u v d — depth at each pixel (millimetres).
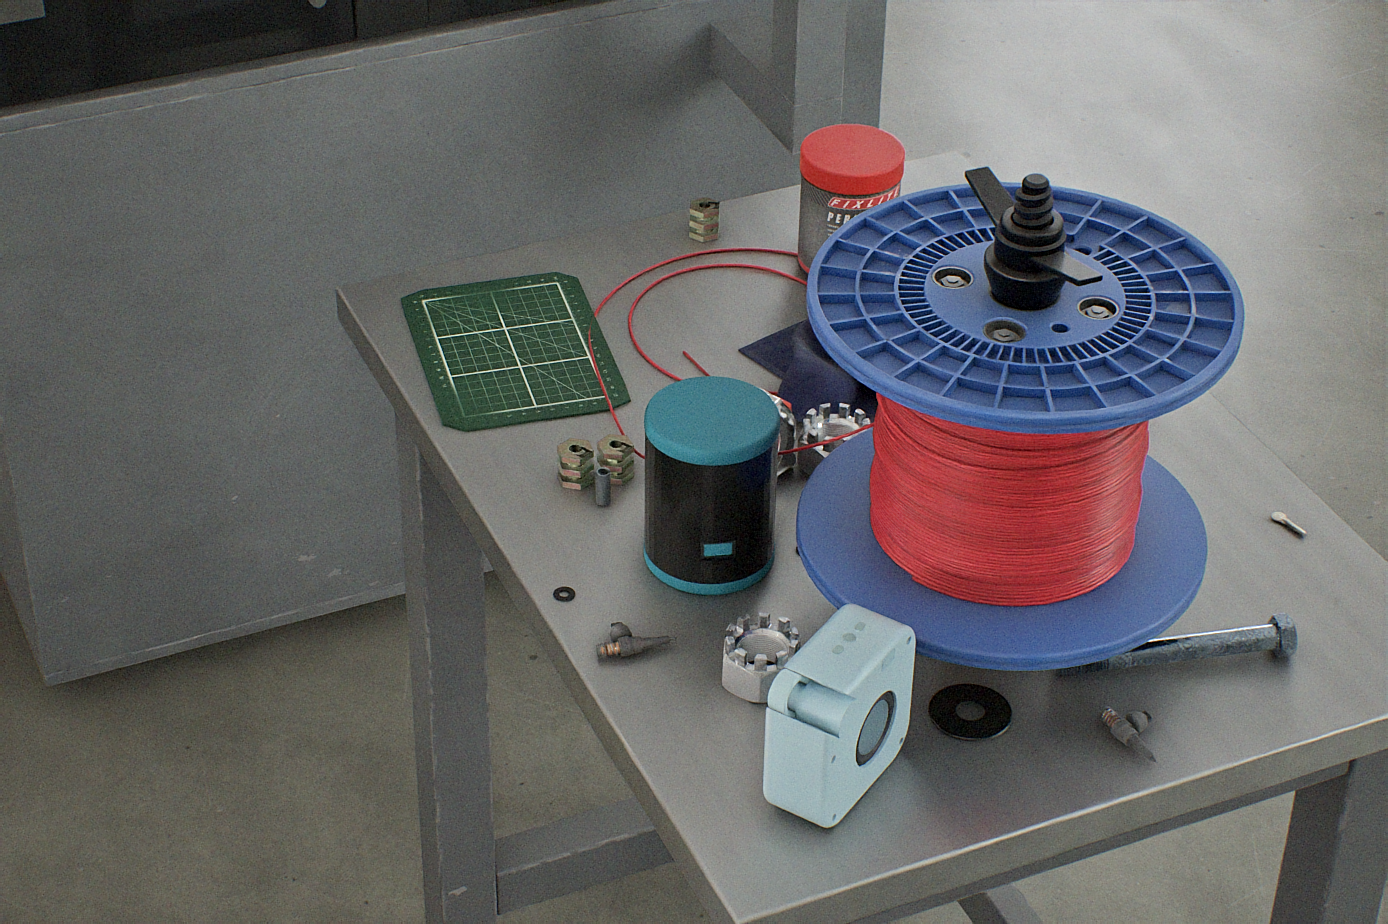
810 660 1513
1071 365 1511
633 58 2573
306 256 2544
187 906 2515
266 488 2674
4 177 2370
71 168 2392
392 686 2767
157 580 2681
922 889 1541
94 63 2420
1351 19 3984
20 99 2365
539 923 2503
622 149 2626
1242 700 1643
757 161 2702
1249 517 1790
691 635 1686
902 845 1540
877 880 1520
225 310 2540
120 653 2712
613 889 2540
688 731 1615
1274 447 3121
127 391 2545
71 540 2612
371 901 2523
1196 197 3569
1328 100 3786
